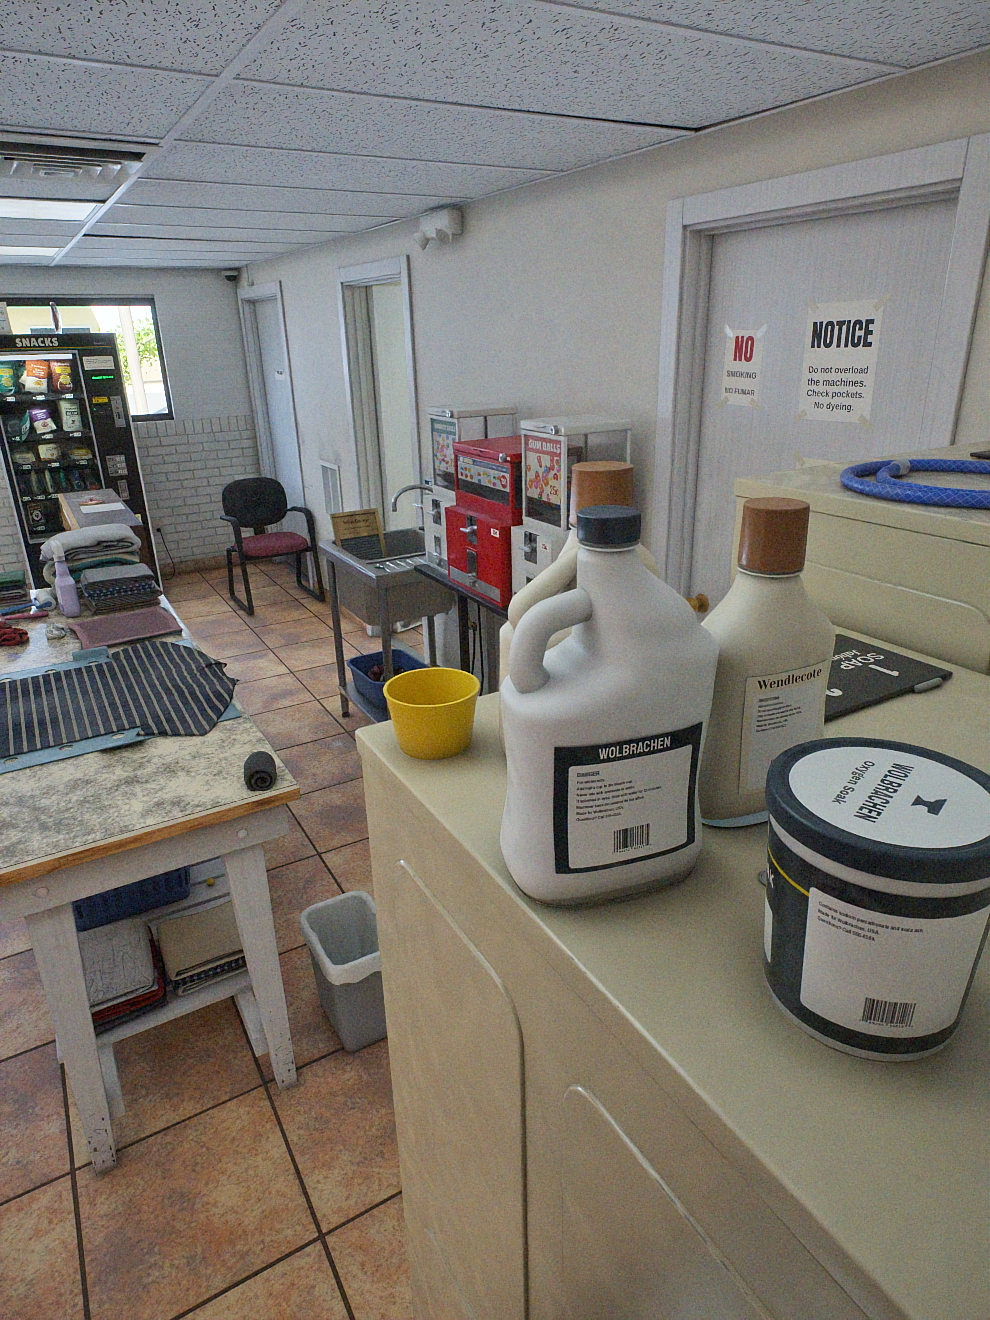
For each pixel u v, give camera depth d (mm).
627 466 733
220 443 6580
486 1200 781
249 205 3210
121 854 1686
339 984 2091
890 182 1759
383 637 3406
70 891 1656
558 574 727
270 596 6081
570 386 2902
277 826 1849
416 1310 1158
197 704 2193
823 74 1697
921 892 406
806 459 2199
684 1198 479
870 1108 430
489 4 1283
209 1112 2059
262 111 1863
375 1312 1634
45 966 1698
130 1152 1965
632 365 2600
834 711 846
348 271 4346
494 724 853
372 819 866
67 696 2264
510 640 726
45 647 2654
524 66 1563
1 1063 2217
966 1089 439
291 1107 2065
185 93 1716
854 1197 387
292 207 3284
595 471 713
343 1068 2169
